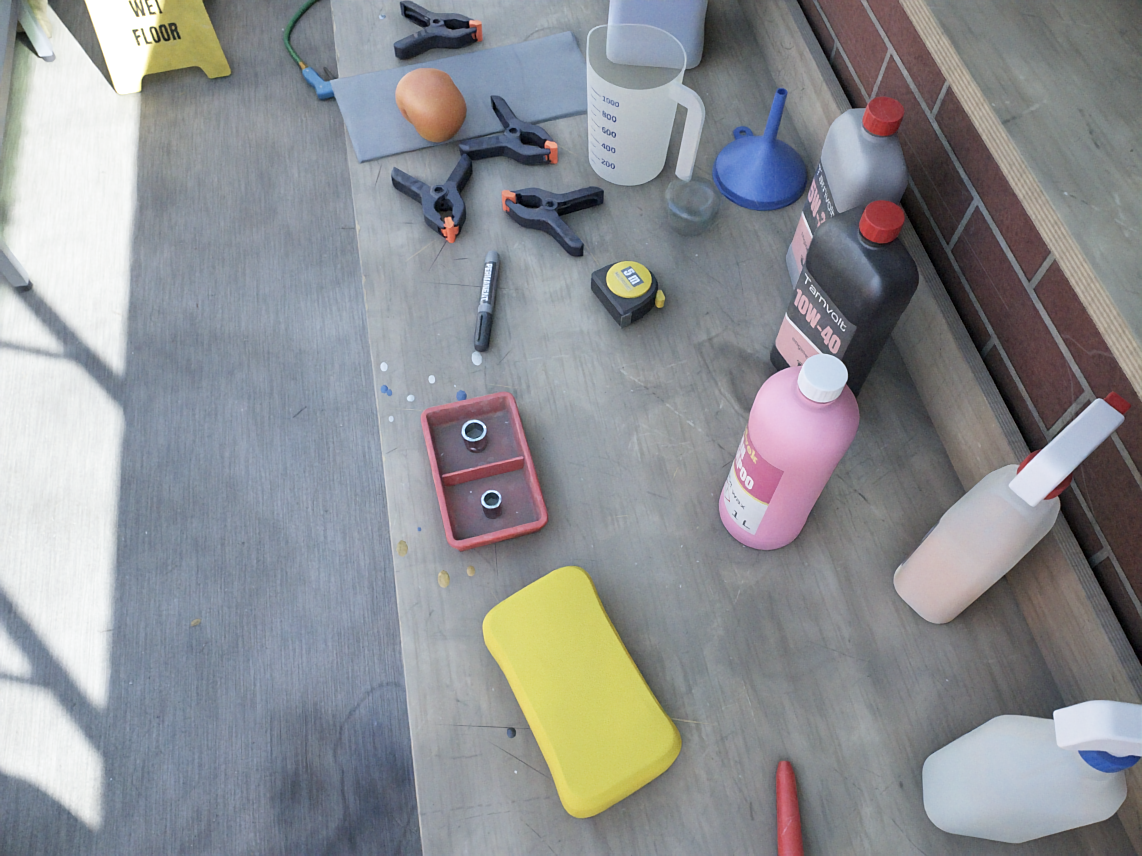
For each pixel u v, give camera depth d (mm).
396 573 876
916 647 854
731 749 803
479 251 1087
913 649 853
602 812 774
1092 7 574
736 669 838
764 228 1118
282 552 1799
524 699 767
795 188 1132
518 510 909
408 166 1154
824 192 949
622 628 855
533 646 785
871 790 789
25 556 1780
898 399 995
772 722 815
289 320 2087
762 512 834
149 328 2064
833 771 796
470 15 1309
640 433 964
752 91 1244
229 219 2236
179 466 1888
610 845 761
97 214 2232
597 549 894
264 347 2047
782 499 804
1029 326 842
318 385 1999
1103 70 544
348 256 2189
